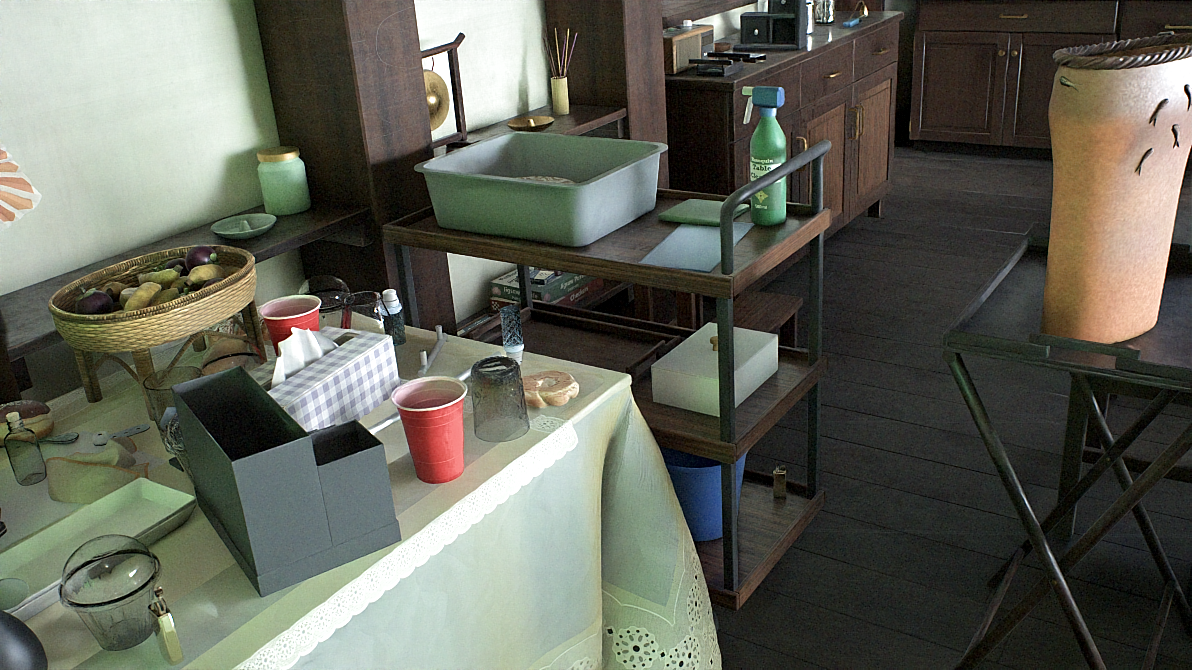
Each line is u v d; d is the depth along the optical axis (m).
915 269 4.059
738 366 2.087
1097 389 2.279
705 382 2.059
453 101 2.758
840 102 3.981
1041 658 2.092
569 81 3.194
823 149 2.011
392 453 1.488
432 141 2.705
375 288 2.433
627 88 3.092
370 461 1.230
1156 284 1.631
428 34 2.773
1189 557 2.348
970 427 2.935
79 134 2.043
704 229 2.102
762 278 3.669
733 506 2.002
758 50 3.715
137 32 2.106
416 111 2.390
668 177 3.366
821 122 3.882
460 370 1.723
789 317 3.187
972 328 1.721
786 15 3.654
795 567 2.413
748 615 2.271
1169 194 1.570
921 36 5.347
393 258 2.408
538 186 2.033
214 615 1.178
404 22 2.313
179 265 1.686
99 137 2.077
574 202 2.009
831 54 3.835
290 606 1.184
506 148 2.416
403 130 2.366
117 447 1.466
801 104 3.692
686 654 1.804
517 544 1.489
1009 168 5.214
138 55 2.116
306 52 2.276
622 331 2.442
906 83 5.912
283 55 2.319
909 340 3.479
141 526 1.335
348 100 2.260
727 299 1.832
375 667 1.281
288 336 1.691
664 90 3.256
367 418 1.591
